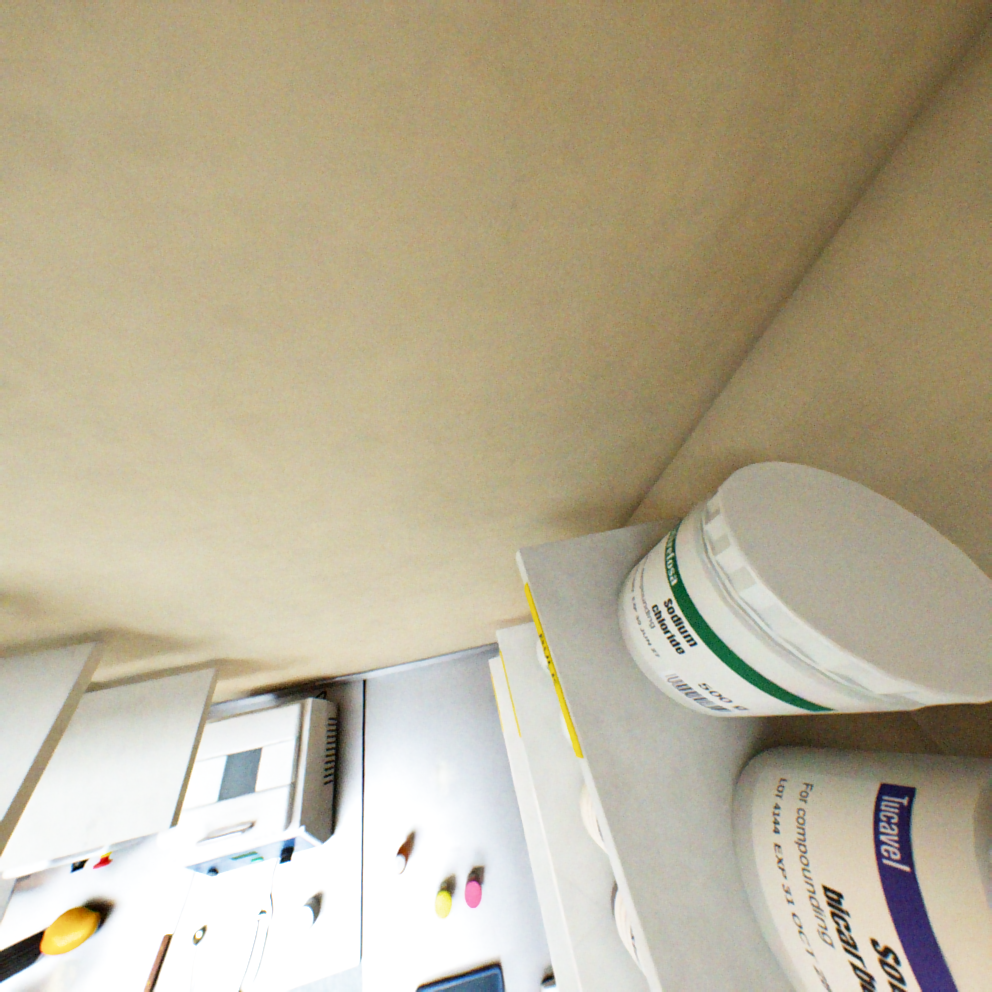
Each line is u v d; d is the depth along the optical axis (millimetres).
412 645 860
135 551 305
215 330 174
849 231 200
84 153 115
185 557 331
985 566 167
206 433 223
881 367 197
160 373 184
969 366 162
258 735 758
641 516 478
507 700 680
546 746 403
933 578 117
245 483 269
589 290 204
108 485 237
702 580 142
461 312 198
